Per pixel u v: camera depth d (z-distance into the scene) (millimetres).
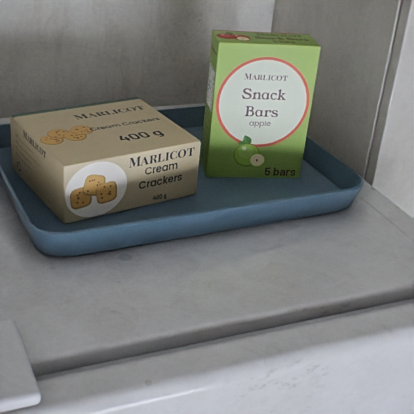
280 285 761
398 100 973
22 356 617
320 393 706
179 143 859
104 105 938
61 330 669
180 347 688
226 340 703
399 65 946
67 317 686
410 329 726
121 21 1113
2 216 830
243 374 655
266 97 908
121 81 1158
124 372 635
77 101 1145
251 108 912
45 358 638
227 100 902
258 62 885
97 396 609
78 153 812
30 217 826
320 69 1102
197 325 693
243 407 671
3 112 1107
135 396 617
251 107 911
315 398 706
